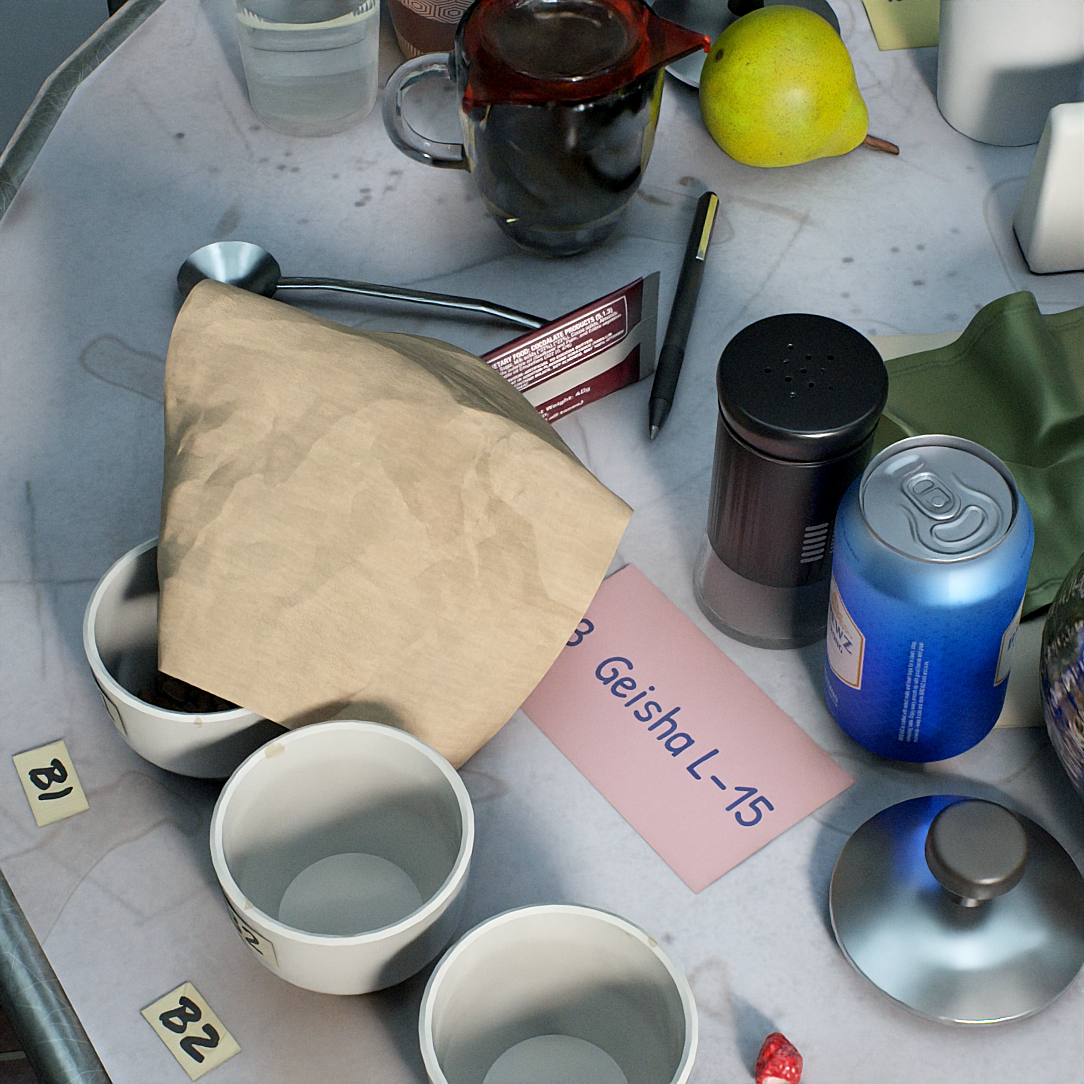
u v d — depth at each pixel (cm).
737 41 102.0
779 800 85.5
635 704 88.0
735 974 81.3
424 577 82.6
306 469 82.1
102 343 99.4
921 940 80.0
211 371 83.3
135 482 94.7
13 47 128.5
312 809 82.5
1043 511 92.2
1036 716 87.7
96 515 93.6
